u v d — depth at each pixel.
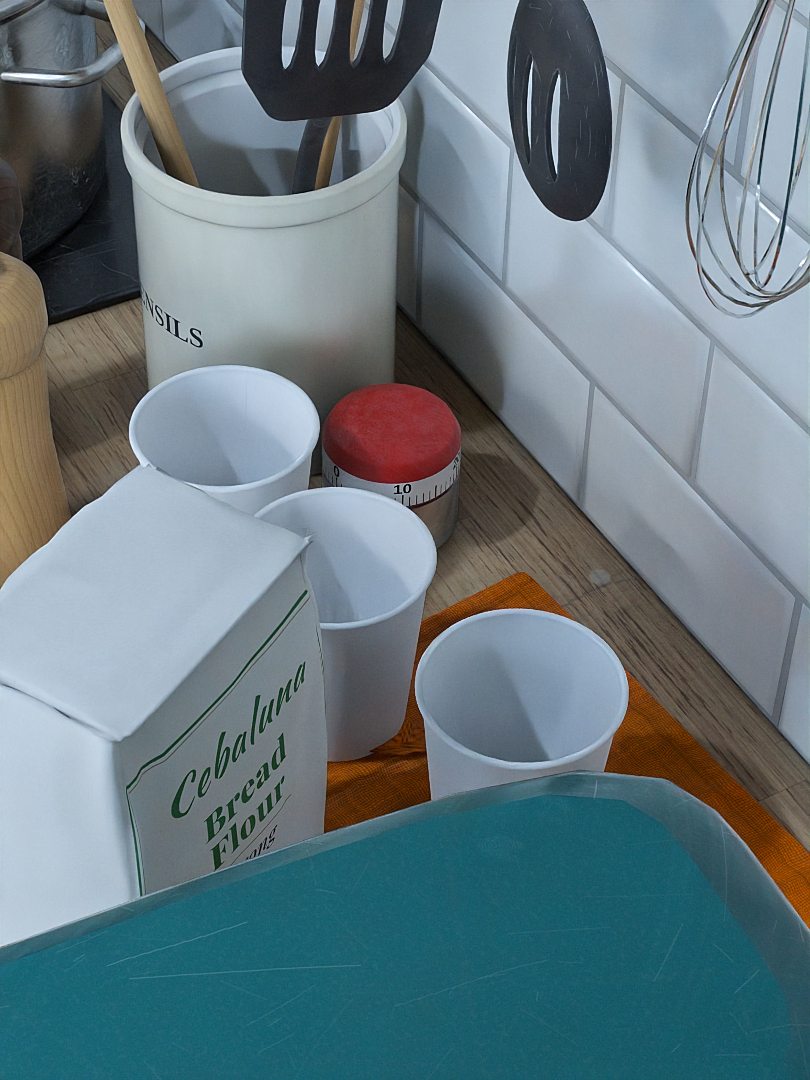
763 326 0.841
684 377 0.905
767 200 0.814
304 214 0.936
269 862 0.448
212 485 0.995
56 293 1.133
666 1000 0.423
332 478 0.986
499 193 0.997
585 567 1.006
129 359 1.106
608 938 0.434
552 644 0.860
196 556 0.723
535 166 0.811
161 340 1.012
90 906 0.731
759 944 0.434
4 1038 0.414
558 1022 0.419
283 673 0.745
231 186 1.057
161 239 0.968
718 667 0.963
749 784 0.916
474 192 1.018
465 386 1.096
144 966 0.427
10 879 0.748
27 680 0.684
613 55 0.872
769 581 0.902
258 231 0.942
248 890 0.440
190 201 0.936
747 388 0.866
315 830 0.827
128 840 0.702
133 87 1.283
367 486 0.973
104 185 1.202
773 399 0.855
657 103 0.858
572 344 0.982
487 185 1.004
